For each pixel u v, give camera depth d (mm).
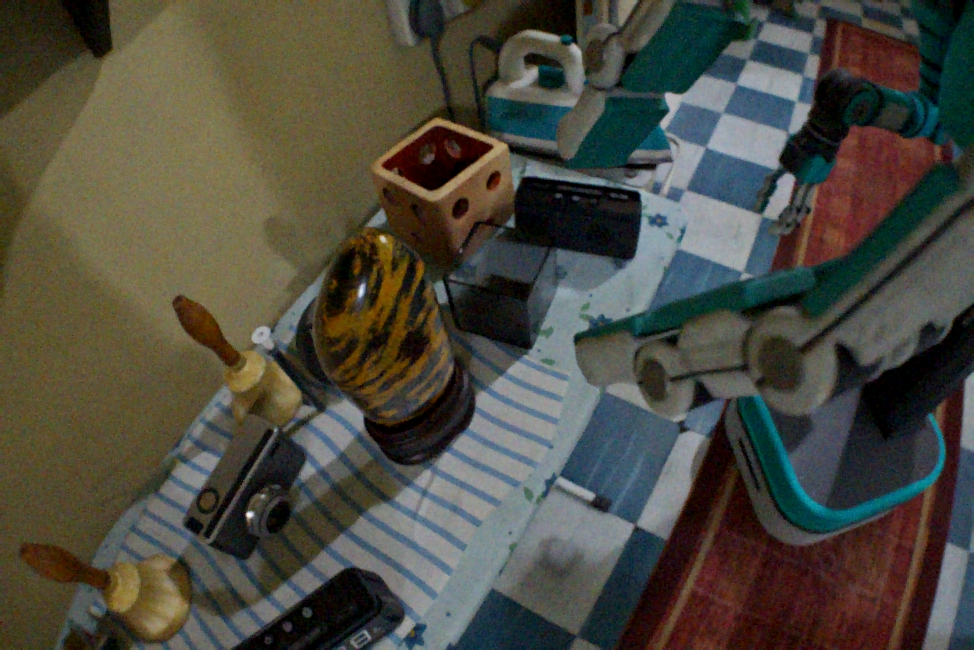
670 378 89
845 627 961
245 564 411
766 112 2066
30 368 399
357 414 482
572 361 483
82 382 455
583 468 1315
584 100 118
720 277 1591
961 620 882
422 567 393
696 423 1333
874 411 987
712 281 1587
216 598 395
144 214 458
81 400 459
